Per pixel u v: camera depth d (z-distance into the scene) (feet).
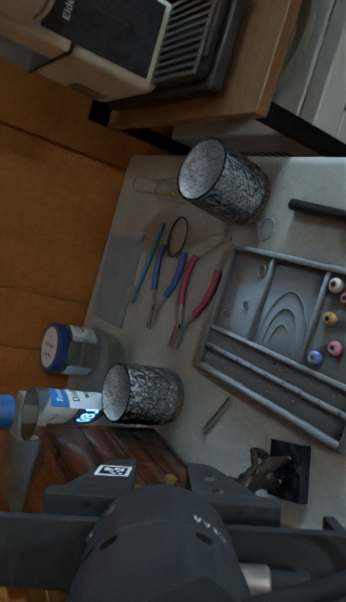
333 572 0.626
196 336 2.045
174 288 2.231
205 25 1.763
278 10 1.680
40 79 2.565
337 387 1.411
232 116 1.808
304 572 0.589
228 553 0.498
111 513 0.582
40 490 1.776
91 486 0.703
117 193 2.937
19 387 2.926
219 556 0.467
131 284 2.559
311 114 1.952
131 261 2.605
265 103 1.692
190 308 2.114
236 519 0.664
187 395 2.023
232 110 1.792
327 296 1.520
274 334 1.670
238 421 1.758
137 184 2.720
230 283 1.904
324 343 1.497
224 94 1.852
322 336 1.508
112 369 2.058
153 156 2.641
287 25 1.660
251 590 0.569
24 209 2.687
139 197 2.674
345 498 1.367
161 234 2.418
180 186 1.821
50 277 2.856
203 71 1.785
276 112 1.733
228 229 1.999
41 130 2.630
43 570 0.622
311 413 1.490
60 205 2.782
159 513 0.530
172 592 0.331
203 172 1.896
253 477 1.393
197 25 1.815
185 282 2.143
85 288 2.984
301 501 1.445
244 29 1.822
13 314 2.799
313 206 1.602
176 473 1.796
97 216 2.909
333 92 1.946
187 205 2.276
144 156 2.725
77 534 0.625
